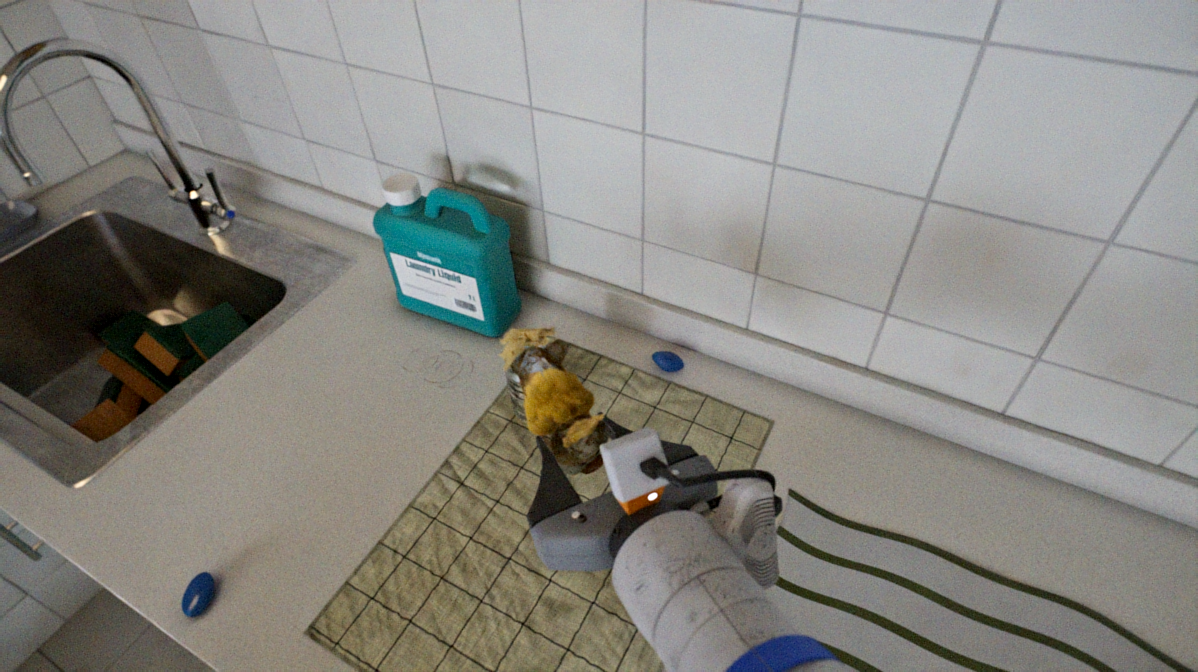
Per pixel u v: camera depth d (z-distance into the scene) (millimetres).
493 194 958
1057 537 724
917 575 700
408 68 881
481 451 831
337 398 902
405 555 738
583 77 758
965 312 712
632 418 858
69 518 788
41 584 1546
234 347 975
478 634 674
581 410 583
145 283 1355
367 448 842
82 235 1246
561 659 654
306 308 1032
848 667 640
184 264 1230
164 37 1107
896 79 598
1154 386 663
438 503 782
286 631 685
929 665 638
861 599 684
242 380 932
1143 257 592
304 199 1186
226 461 836
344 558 739
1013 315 687
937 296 716
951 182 632
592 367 922
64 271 1236
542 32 746
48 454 852
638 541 408
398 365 940
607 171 828
